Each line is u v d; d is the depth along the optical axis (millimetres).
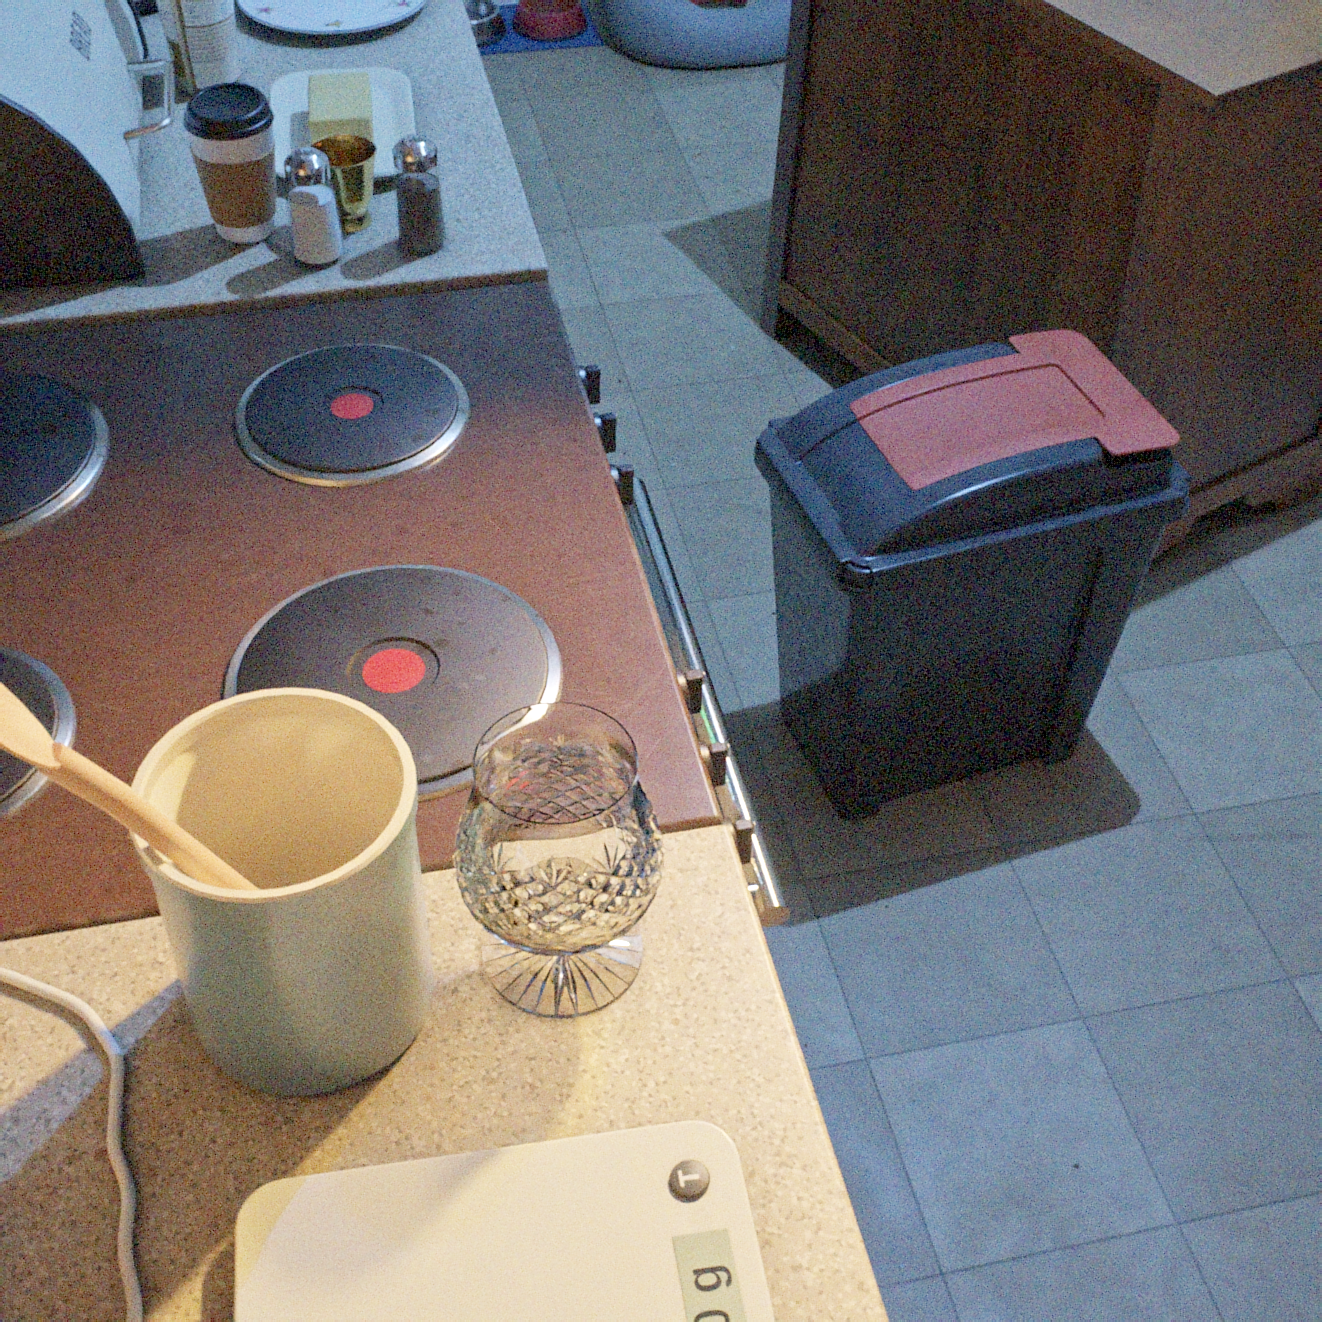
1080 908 2062
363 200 1361
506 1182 772
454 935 890
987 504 1840
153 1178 790
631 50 3598
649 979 874
